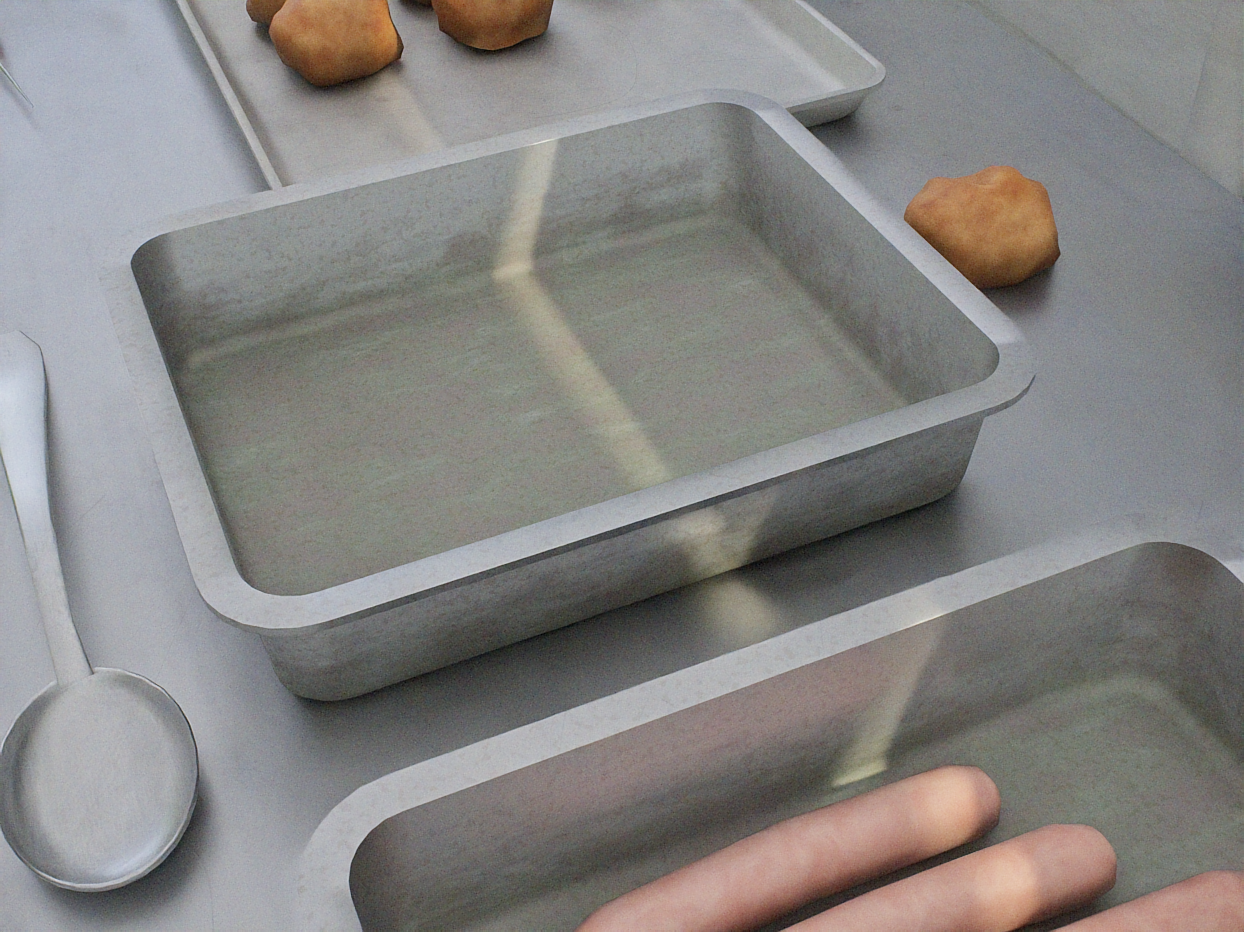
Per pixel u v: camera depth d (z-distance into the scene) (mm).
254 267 686
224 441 654
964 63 892
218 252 675
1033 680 526
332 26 861
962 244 705
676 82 879
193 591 589
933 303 621
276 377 686
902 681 496
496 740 451
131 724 536
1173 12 1033
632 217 753
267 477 636
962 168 806
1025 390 568
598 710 459
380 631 524
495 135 839
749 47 909
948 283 618
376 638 525
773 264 739
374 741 533
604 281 735
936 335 625
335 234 693
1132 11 1071
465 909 470
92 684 541
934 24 930
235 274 684
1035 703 533
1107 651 534
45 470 605
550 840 468
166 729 530
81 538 613
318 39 862
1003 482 625
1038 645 515
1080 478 625
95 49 931
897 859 470
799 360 686
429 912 463
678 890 451
